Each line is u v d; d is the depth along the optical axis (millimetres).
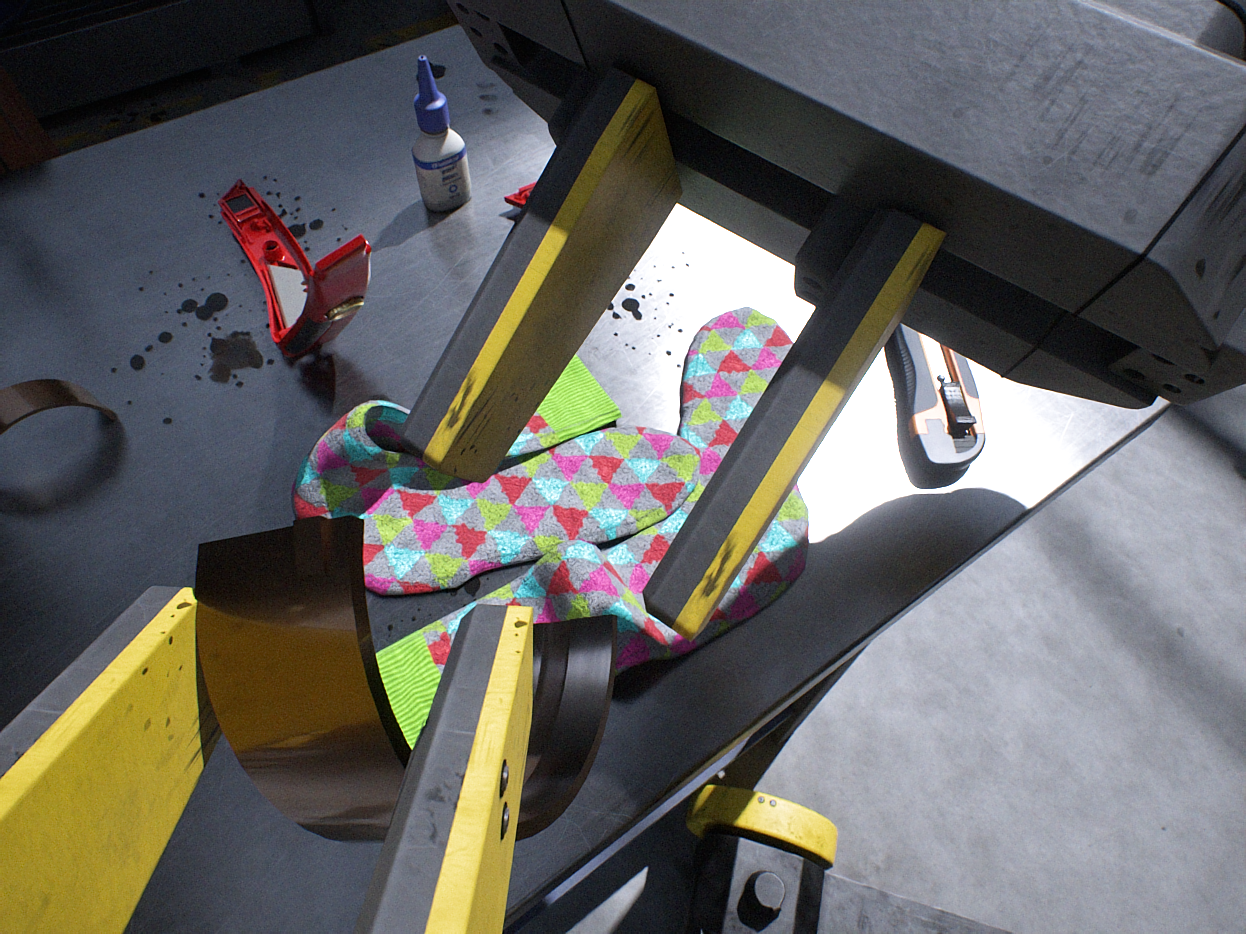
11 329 506
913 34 92
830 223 111
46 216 560
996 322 120
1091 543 1478
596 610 384
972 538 452
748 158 131
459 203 578
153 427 472
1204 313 89
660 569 108
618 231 125
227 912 345
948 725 1294
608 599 387
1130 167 86
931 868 1183
